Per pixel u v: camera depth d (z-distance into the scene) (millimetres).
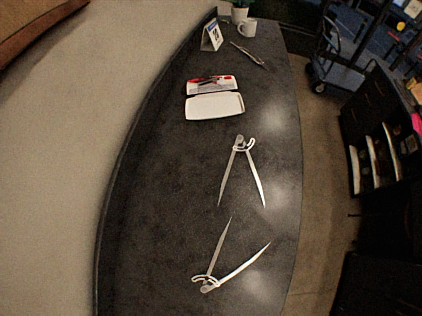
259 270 286
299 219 326
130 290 260
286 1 1417
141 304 244
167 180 377
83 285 179
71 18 101
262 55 577
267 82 502
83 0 93
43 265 102
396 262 374
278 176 371
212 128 431
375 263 537
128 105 346
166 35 412
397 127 660
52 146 152
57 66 122
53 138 152
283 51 598
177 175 382
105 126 281
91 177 256
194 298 261
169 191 366
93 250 243
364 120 991
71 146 196
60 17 78
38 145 123
